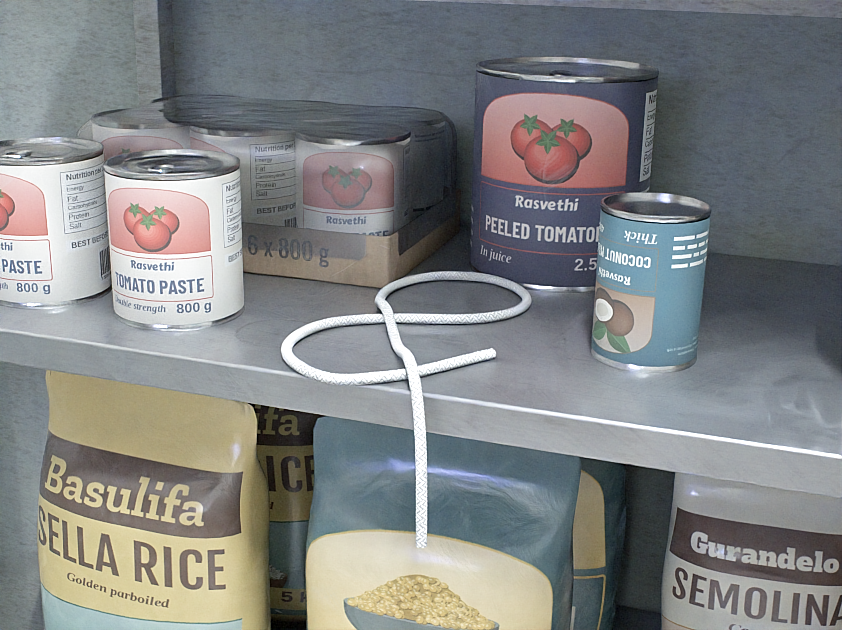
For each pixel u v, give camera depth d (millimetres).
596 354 804
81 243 893
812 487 672
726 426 698
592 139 915
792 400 740
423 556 865
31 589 1554
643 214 750
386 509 886
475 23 1119
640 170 951
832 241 1065
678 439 691
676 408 724
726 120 1065
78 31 1272
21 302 890
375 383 756
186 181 815
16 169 856
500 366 790
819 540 959
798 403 735
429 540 868
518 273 961
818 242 1070
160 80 1202
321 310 900
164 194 814
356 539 882
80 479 963
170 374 805
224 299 860
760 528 972
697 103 1070
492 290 958
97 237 906
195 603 946
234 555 938
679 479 1001
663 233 750
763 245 1088
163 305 841
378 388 752
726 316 902
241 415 934
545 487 870
